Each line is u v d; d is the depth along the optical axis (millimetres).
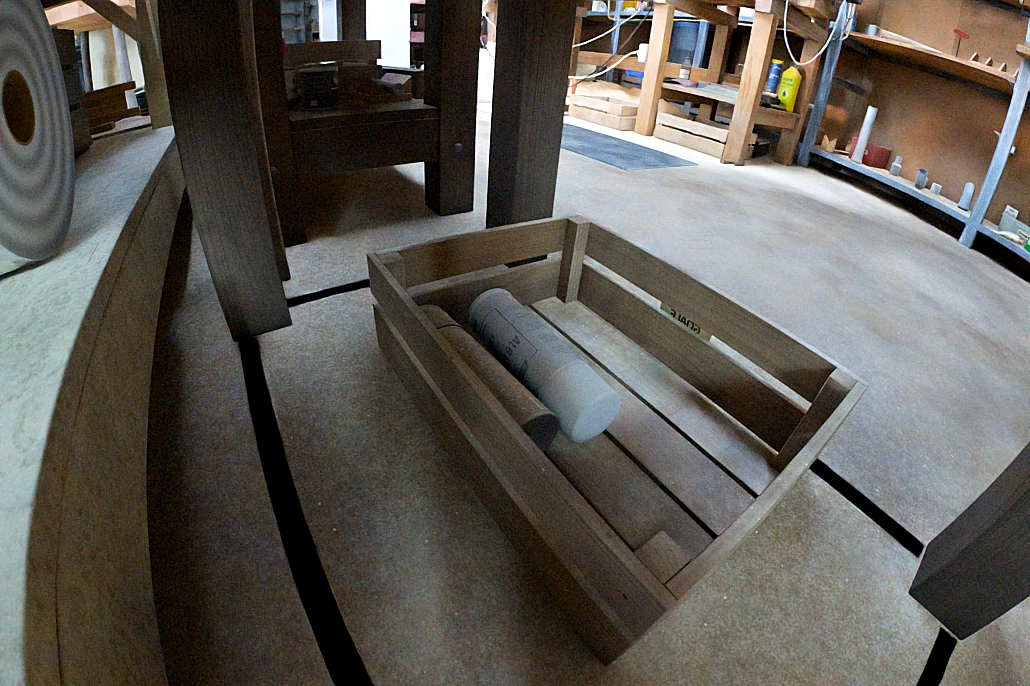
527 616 274
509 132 586
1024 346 671
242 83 349
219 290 445
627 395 461
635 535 325
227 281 446
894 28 1559
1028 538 176
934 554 274
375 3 2451
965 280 963
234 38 321
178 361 449
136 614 139
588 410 366
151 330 326
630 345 537
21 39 174
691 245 854
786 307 676
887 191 1929
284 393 429
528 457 240
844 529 333
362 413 419
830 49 1654
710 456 399
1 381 140
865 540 321
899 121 1729
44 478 113
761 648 251
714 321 430
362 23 1132
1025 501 181
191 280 601
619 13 2964
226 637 228
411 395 428
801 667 235
